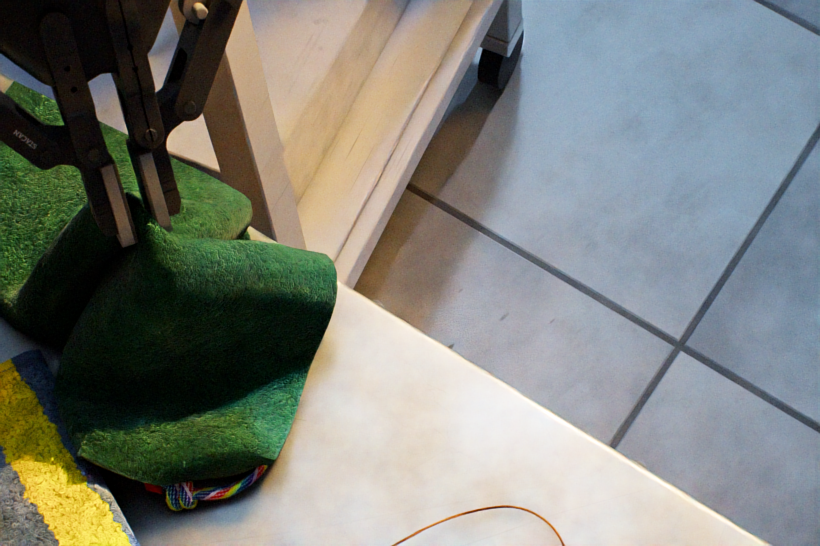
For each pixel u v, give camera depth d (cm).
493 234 179.6
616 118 184.4
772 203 179.4
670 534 74.2
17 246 80.6
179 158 148.3
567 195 180.8
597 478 75.5
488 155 183.3
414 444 76.6
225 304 73.3
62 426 75.7
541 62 187.8
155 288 71.5
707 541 74.0
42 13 66.0
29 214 81.4
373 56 161.1
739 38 187.9
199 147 148.2
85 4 66.9
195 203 76.2
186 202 75.8
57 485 73.4
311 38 152.3
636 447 168.8
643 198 180.2
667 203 179.8
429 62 162.4
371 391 77.8
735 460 167.6
